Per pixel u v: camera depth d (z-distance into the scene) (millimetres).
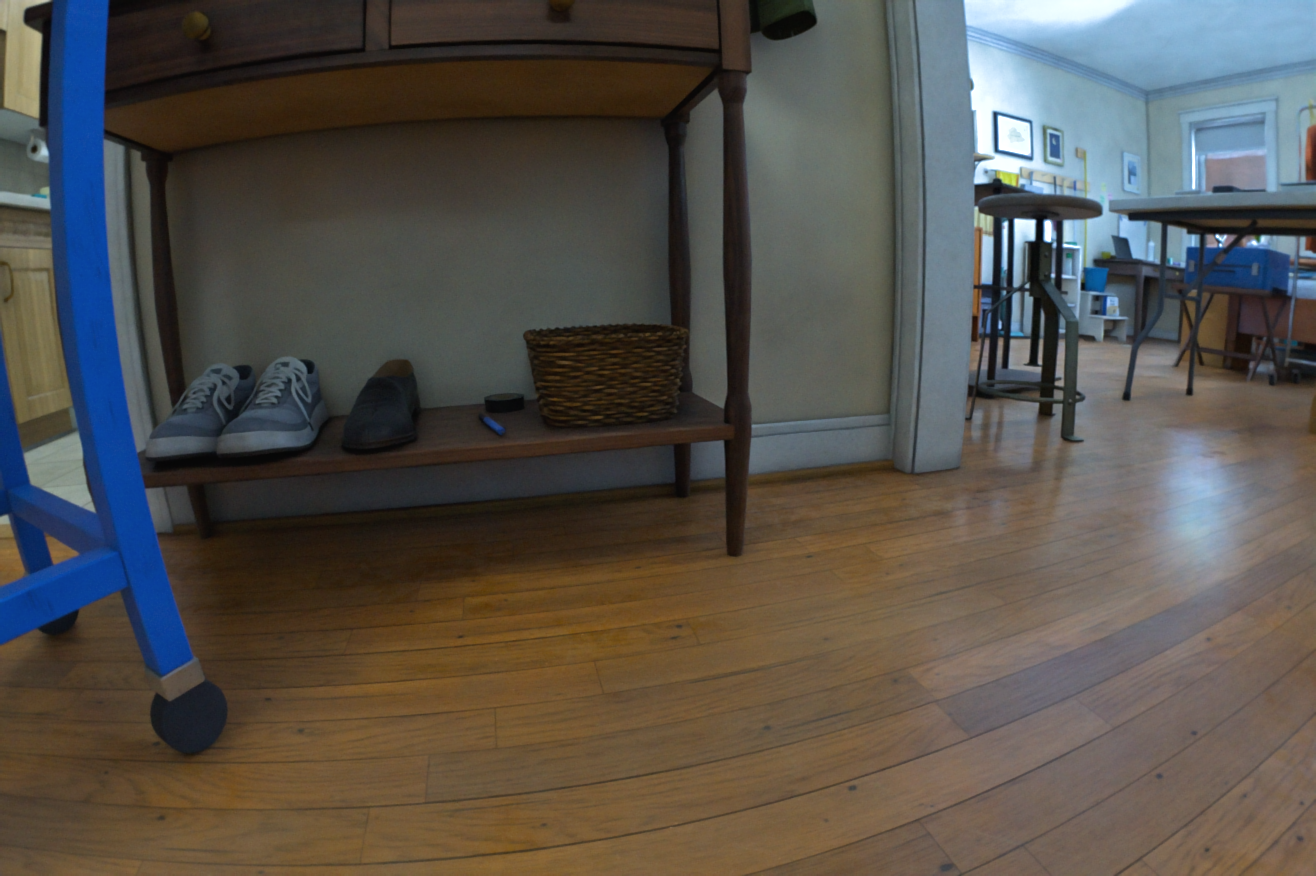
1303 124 2955
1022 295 4547
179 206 816
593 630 661
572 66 665
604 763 458
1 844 282
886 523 917
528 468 1041
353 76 615
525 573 802
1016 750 420
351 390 958
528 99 786
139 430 872
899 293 1108
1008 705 477
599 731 497
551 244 973
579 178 956
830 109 1012
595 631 659
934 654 571
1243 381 2325
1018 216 1487
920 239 1033
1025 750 418
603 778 441
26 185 1981
